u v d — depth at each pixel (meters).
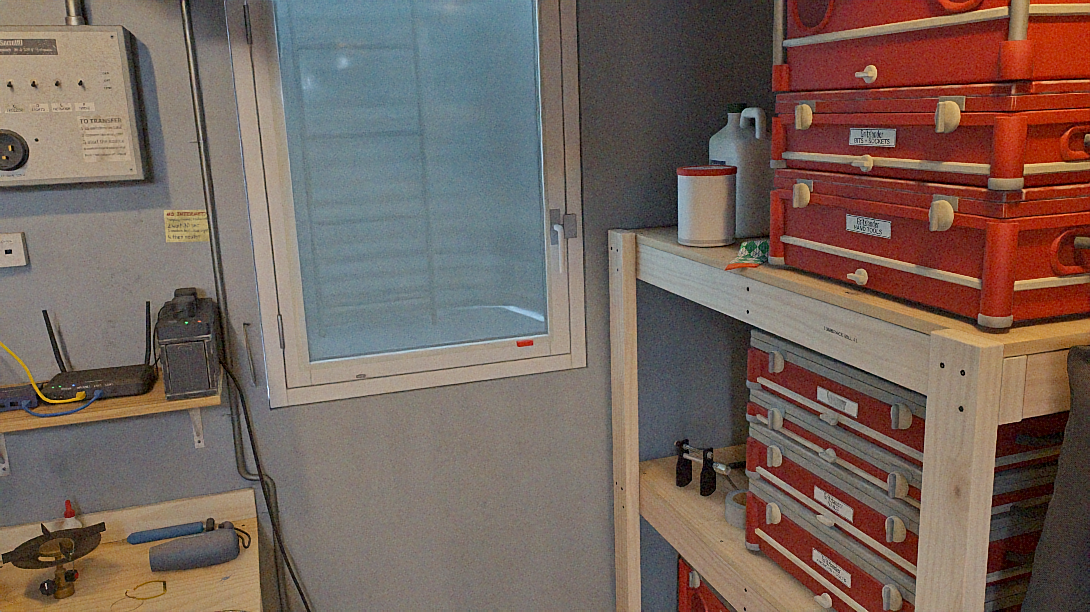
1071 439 1.141
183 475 2.079
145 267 1.964
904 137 1.306
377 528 2.258
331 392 2.163
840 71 1.437
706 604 2.257
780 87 1.584
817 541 1.668
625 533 2.347
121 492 2.043
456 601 2.370
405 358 2.204
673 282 2.006
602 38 2.192
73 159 1.785
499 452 2.324
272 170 2.020
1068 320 1.228
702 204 1.918
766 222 2.046
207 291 2.015
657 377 2.431
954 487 1.185
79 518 2.004
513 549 2.394
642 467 2.365
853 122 1.401
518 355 2.300
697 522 2.047
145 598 1.791
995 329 1.195
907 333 1.295
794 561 1.754
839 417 1.570
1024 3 1.076
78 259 1.919
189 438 2.067
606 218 2.290
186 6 1.874
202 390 1.781
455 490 2.306
